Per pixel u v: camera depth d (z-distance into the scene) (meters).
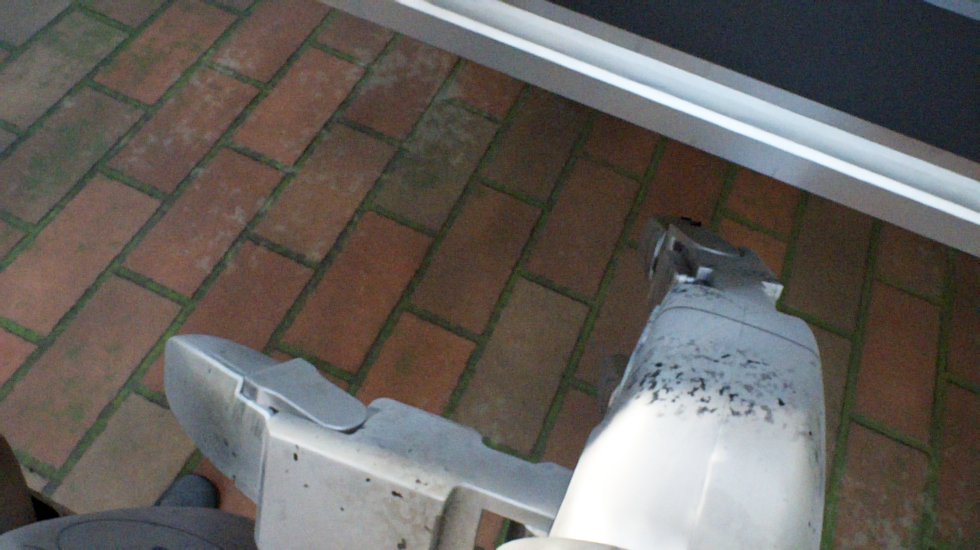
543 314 0.989
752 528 0.095
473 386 0.923
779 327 0.134
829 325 1.037
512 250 1.037
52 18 1.157
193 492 0.796
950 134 0.125
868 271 1.095
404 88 1.172
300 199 1.037
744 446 0.104
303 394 0.130
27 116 1.054
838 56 0.121
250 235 0.997
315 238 1.007
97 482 0.810
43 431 0.831
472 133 1.141
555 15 0.150
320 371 0.908
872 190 0.155
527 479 0.120
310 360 0.914
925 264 1.116
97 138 1.049
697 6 0.124
